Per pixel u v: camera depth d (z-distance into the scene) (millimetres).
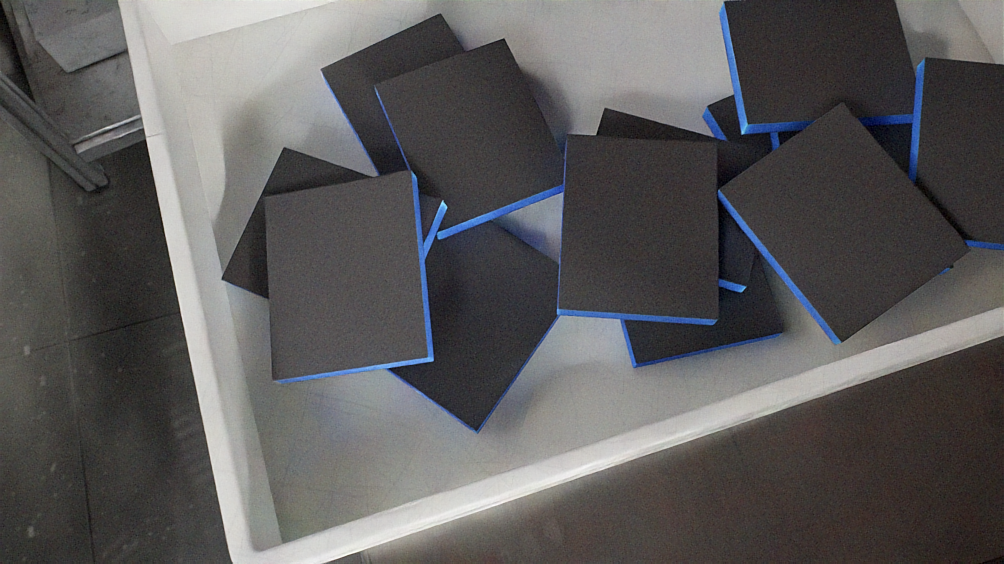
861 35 542
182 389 1413
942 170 502
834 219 490
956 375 520
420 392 494
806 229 490
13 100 1230
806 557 484
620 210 500
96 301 1464
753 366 509
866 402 514
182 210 477
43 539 1332
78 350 1435
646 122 535
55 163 1402
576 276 487
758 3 550
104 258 1491
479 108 538
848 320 478
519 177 522
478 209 514
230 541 415
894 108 525
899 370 521
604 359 511
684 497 495
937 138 506
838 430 508
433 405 501
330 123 564
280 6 584
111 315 1456
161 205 476
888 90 529
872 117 524
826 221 490
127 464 1371
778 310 521
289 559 412
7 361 1428
